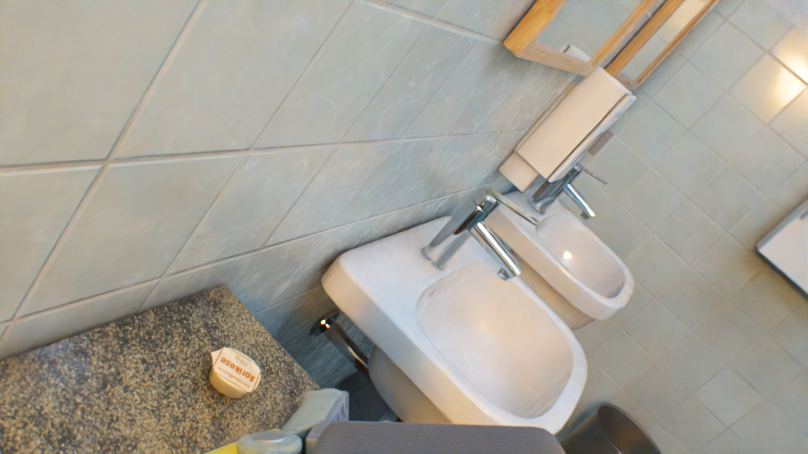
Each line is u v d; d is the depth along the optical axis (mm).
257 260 794
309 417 186
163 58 410
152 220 546
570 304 1665
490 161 1359
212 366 657
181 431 579
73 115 390
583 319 1696
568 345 1315
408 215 1186
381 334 982
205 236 641
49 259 480
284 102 560
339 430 93
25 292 489
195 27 411
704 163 2210
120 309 624
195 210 587
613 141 2308
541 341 1357
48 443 499
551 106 1399
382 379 1043
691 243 2262
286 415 669
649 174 2280
